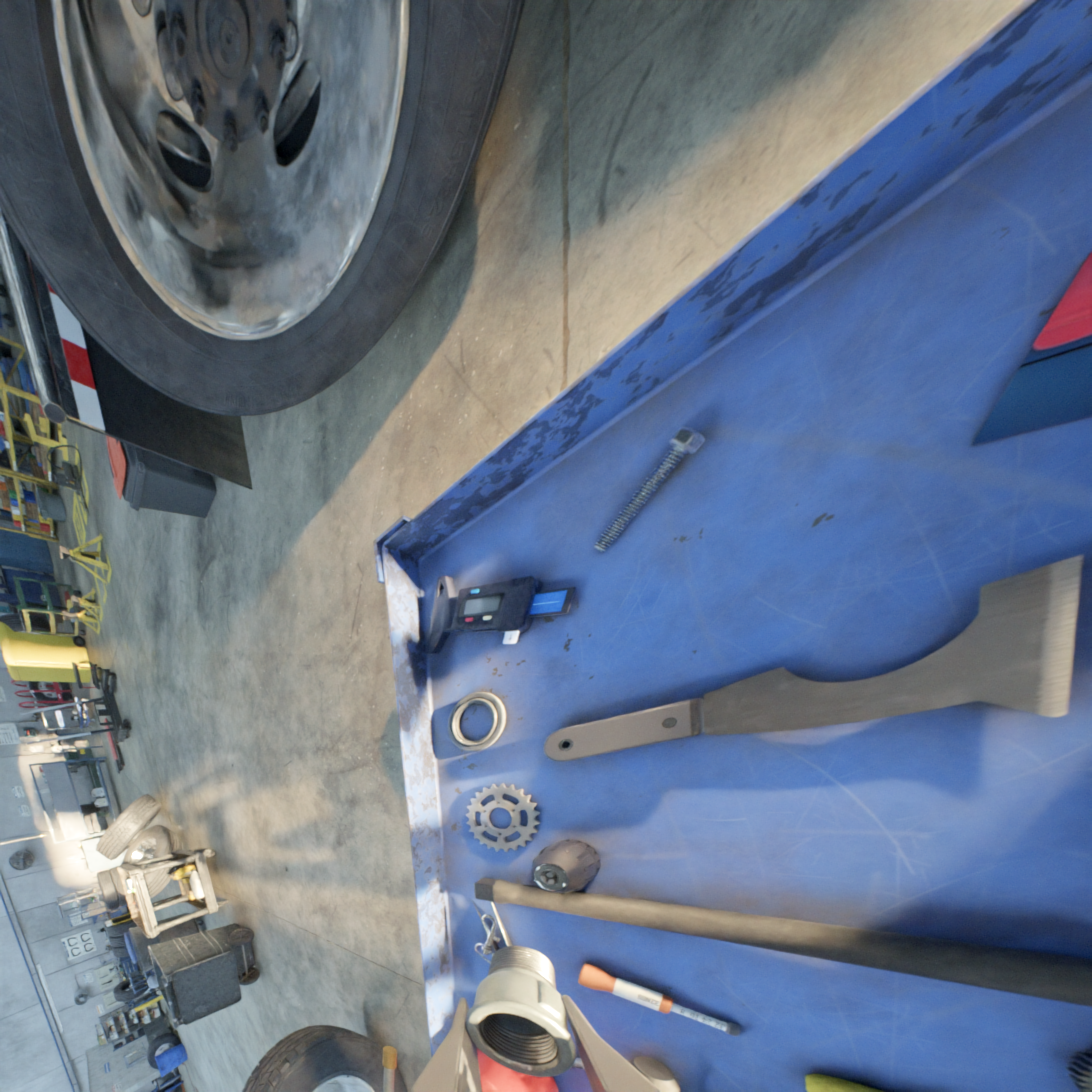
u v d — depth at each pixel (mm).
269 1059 1740
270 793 2332
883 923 195
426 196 711
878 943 185
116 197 686
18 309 915
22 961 10774
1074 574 138
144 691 4143
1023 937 167
